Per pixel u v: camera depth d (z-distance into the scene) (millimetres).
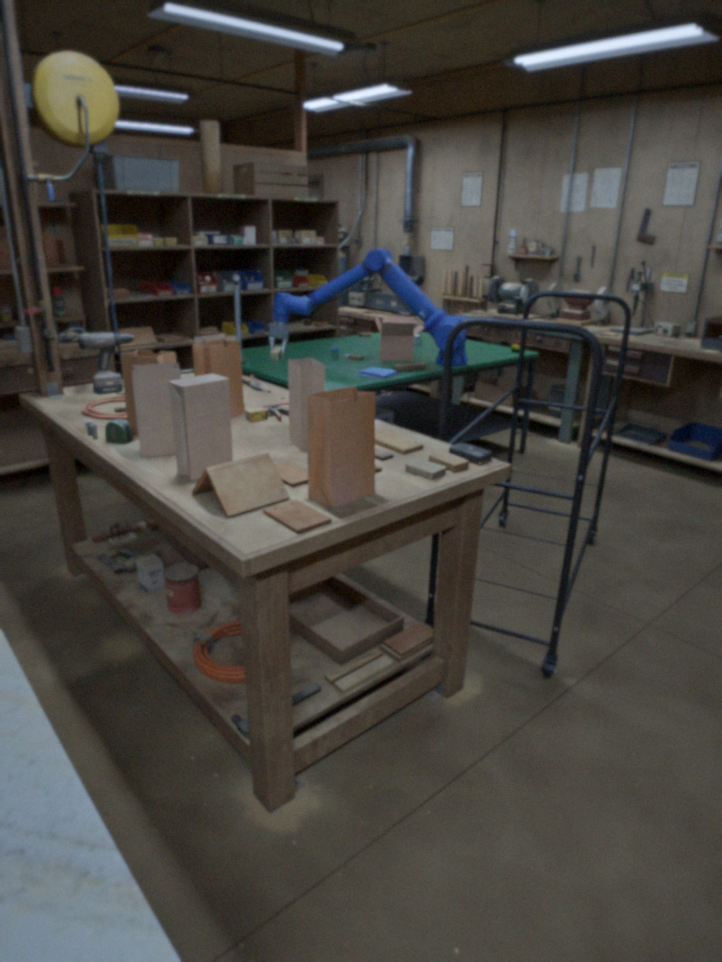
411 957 1376
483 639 2508
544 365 5477
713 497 3902
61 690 2180
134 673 2277
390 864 1594
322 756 1849
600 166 4680
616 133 4527
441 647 2140
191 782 1827
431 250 6139
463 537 1948
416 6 3855
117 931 707
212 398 1719
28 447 3710
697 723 2071
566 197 4948
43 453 3776
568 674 2310
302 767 1803
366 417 1589
